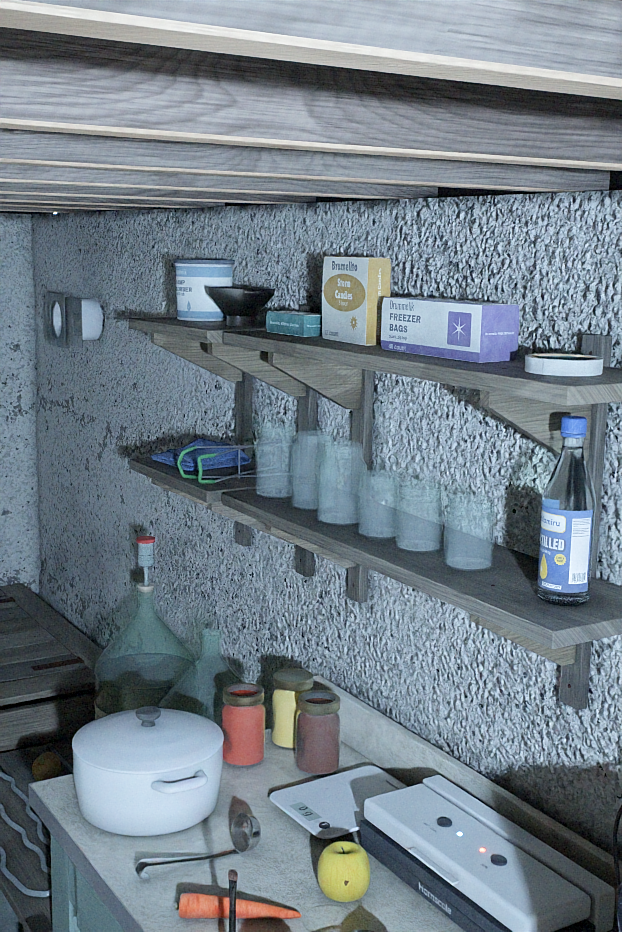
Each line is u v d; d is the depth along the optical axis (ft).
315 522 6.113
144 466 7.602
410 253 6.282
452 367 4.858
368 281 5.785
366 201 6.584
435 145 3.286
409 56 1.660
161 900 5.319
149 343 9.471
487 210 5.717
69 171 5.442
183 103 2.871
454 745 6.318
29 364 12.008
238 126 2.959
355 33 1.601
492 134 3.384
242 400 7.965
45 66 2.680
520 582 5.085
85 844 5.799
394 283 6.436
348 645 7.177
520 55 1.757
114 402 10.238
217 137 2.940
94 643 11.107
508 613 4.657
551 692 5.606
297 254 7.315
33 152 4.012
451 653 6.265
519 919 4.750
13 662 9.932
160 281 9.202
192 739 6.045
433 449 6.282
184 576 9.259
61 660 9.989
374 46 1.621
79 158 4.099
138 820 5.835
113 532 10.521
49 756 8.612
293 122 3.039
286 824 6.037
